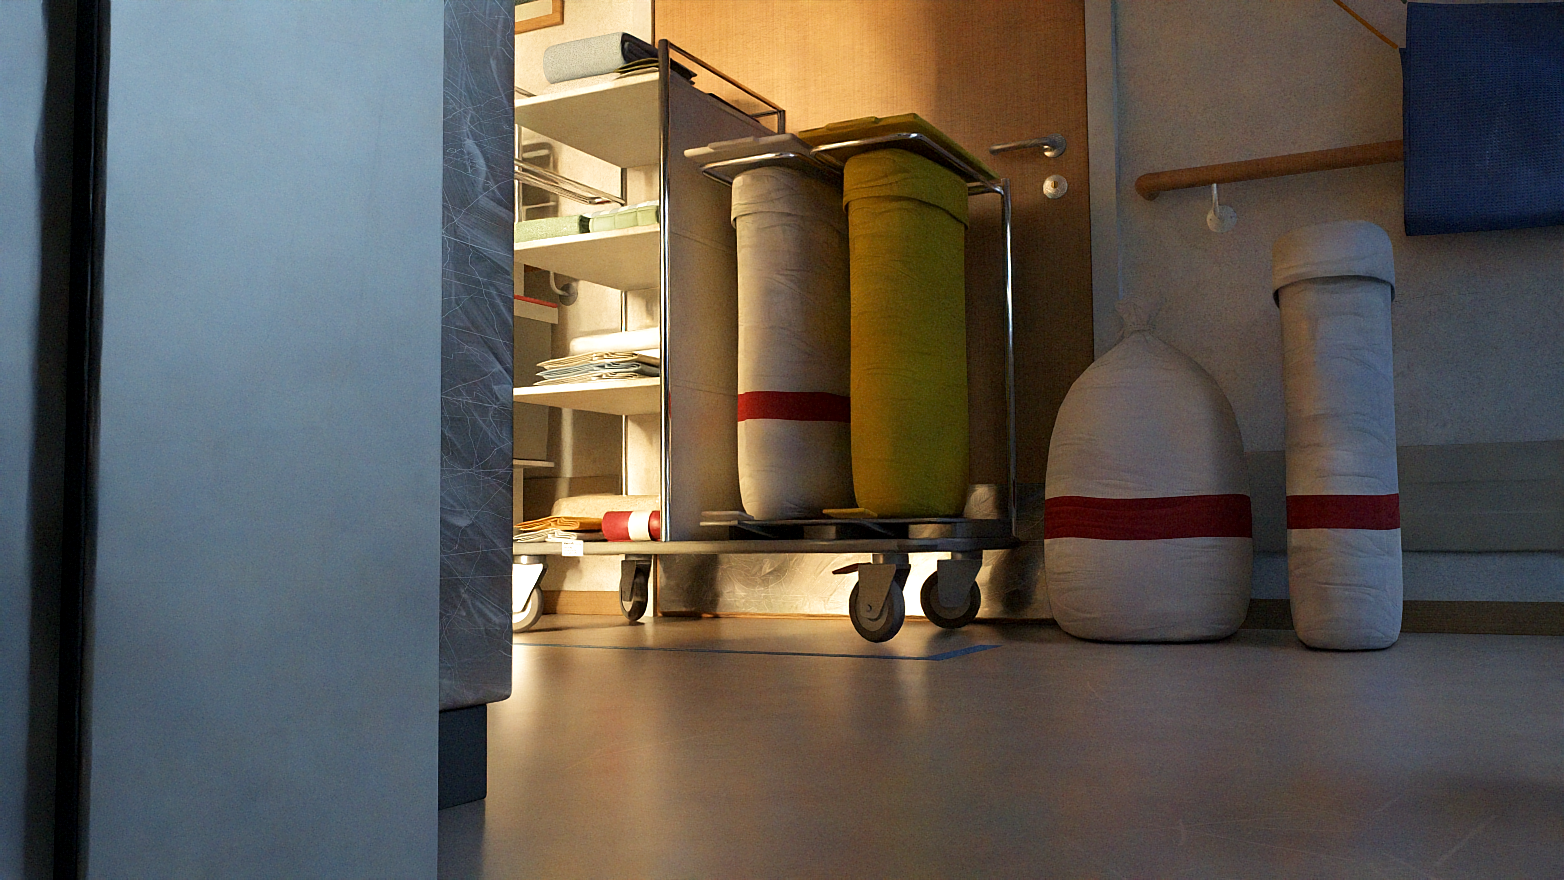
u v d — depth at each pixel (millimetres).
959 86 3012
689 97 2719
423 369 536
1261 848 818
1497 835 846
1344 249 2129
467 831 889
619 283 3154
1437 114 2486
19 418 404
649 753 1203
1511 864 772
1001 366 2928
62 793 404
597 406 3004
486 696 990
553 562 3492
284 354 475
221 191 454
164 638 427
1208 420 2310
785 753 1195
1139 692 1625
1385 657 2040
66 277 419
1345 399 2134
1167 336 2785
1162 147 2812
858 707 1511
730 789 1027
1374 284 2151
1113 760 1140
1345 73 2651
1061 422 2402
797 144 2534
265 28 473
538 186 3073
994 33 2981
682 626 2924
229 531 451
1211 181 2681
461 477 975
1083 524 2331
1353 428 2130
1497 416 2492
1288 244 2183
